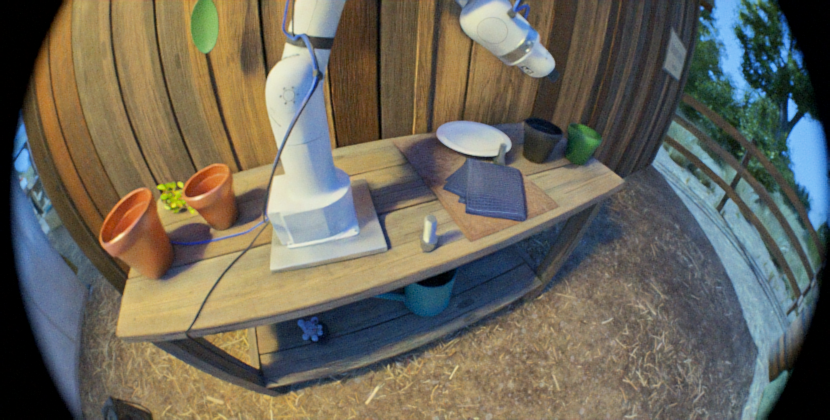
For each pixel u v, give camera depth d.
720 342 0.632
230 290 0.319
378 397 0.771
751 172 2.076
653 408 0.546
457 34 0.617
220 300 0.302
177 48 0.314
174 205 0.408
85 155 0.240
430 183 0.555
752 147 1.072
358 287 0.357
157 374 0.540
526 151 0.661
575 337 0.955
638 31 0.859
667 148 3.156
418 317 0.868
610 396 0.683
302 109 0.264
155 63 0.295
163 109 0.375
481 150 0.663
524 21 0.279
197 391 0.585
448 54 0.651
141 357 0.553
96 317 0.511
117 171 0.353
